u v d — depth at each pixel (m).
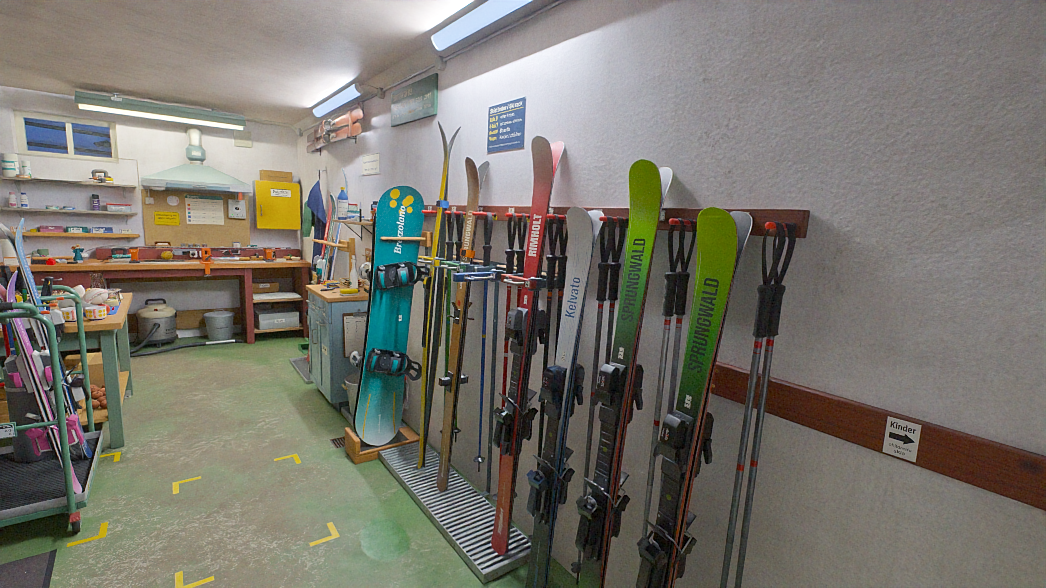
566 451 1.776
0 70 3.555
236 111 4.652
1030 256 0.866
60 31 2.644
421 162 2.879
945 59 0.943
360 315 3.379
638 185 1.456
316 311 3.540
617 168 1.640
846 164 1.090
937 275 0.972
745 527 1.262
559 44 1.838
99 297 2.749
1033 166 0.856
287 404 3.517
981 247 0.917
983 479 0.913
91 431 2.589
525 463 2.186
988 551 0.934
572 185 1.826
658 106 1.491
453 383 2.349
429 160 2.791
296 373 4.186
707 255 1.267
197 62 3.095
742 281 1.305
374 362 2.677
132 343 4.812
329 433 3.095
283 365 4.380
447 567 1.970
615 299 1.592
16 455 2.314
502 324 2.272
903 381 1.028
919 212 0.989
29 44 2.902
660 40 1.471
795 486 1.223
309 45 2.663
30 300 2.158
